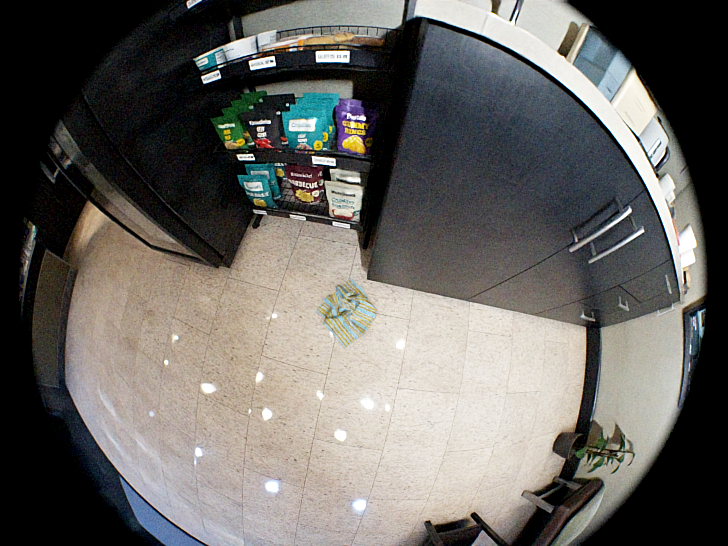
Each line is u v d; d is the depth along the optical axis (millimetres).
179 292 835
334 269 934
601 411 506
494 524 439
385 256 590
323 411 728
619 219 141
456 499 566
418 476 632
